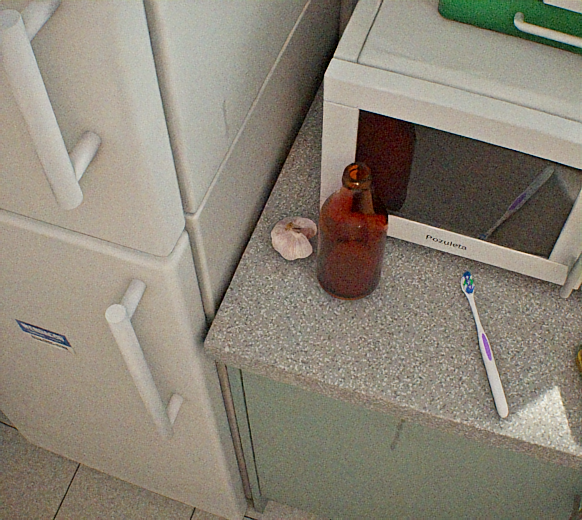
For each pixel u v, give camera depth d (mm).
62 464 1732
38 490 1696
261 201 1019
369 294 922
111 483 1709
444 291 923
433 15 812
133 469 1532
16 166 686
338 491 1334
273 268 943
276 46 881
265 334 894
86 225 733
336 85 769
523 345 881
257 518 1665
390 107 768
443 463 1059
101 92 555
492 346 882
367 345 885
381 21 805
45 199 719
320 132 1064
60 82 561
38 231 783
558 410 836
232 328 899
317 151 1045
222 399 1115
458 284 928
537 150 743
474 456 1002
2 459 1736
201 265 856
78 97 569
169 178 675
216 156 785
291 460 1272
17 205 749
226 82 749
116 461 1527
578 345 880
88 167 646
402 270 940
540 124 725
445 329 895
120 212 690
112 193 668
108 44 510
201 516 1668
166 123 666
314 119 1078
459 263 945
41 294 921
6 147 665
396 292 923
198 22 634
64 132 614
